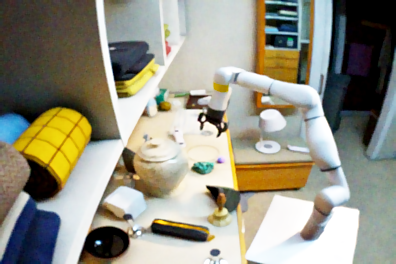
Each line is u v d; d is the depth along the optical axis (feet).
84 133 1.091
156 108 5.631
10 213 0.575
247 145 6.615
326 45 5.628
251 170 6.259
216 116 3.471
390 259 4.067
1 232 0.502
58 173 0.816
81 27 0.916
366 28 8.354
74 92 1.119
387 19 7.864
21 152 0.740
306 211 3.463
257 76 2.905
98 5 0.866
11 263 0.466
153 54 2.321
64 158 0.880
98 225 2.683
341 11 8.005
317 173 7.498
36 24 0.882
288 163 6.091
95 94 1.128
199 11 5.134
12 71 1.026
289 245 2.923
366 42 8.783
